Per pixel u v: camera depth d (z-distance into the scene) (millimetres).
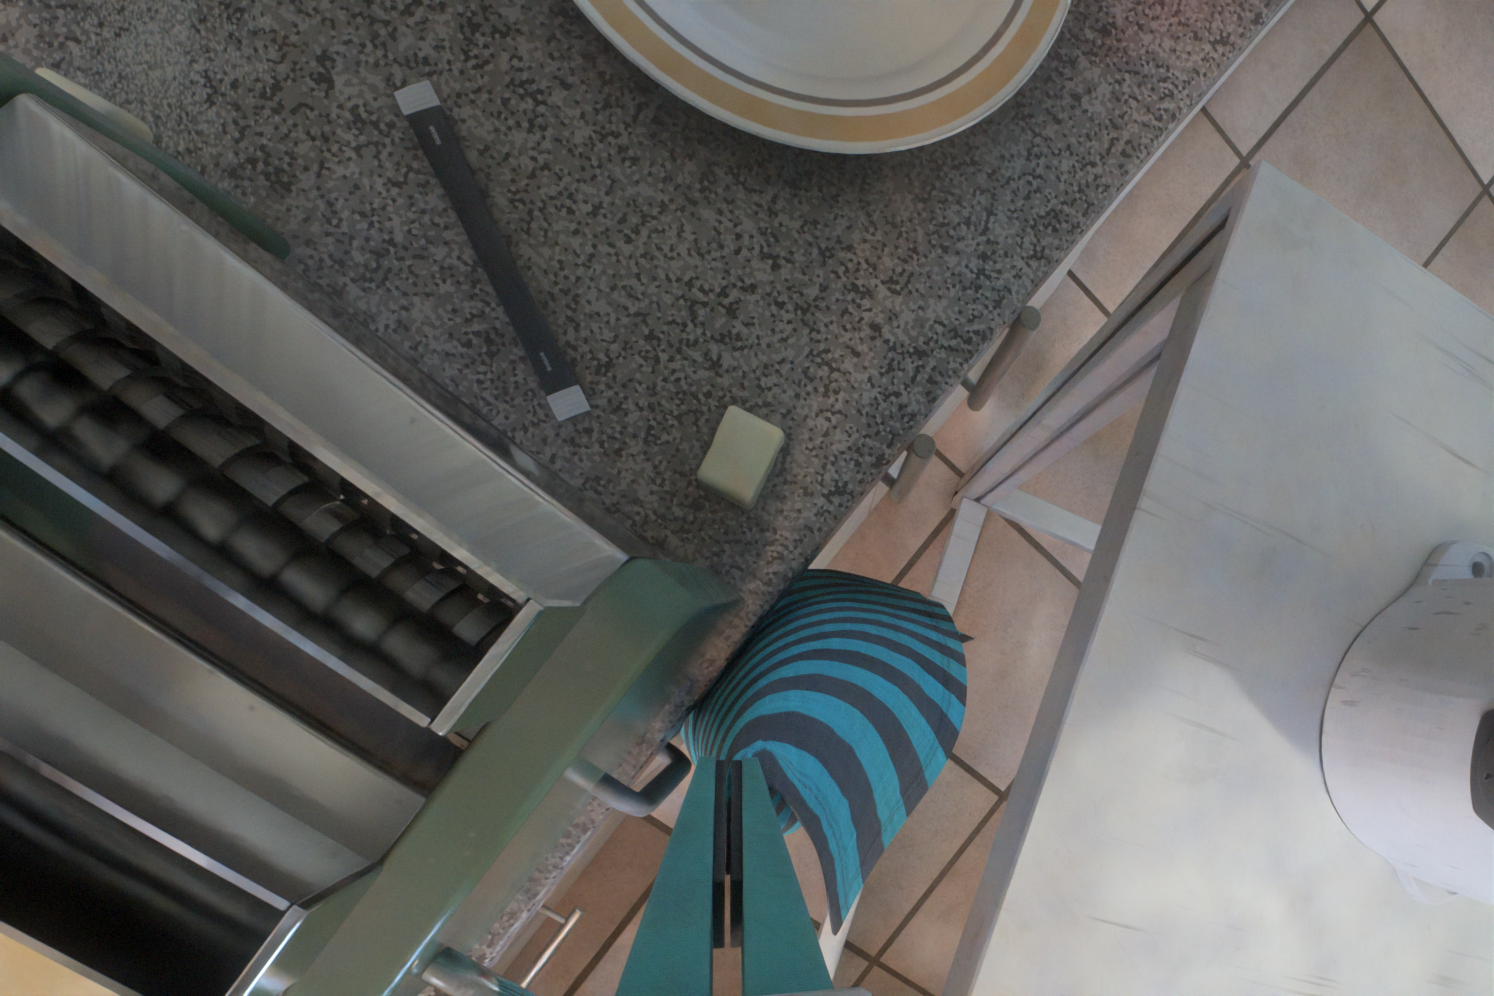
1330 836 404
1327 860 406
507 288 260
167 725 176
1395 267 358
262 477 177
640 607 197
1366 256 352
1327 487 367
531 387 273
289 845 174
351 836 192
